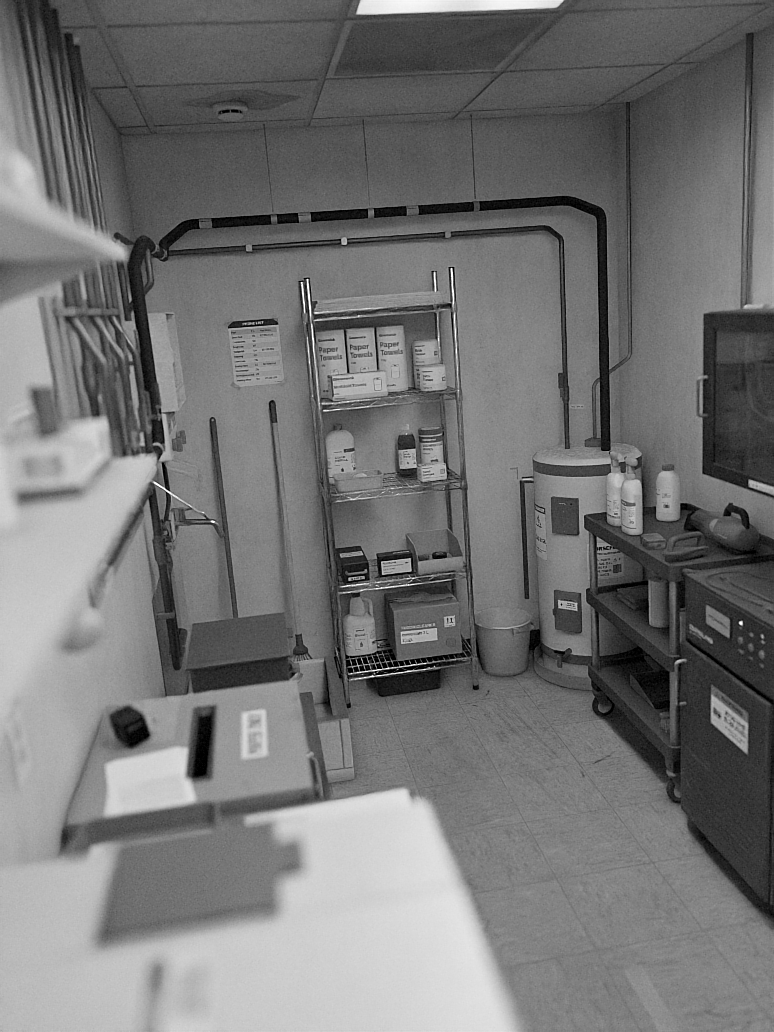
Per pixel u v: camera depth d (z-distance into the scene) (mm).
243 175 3662
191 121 3379
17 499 1036
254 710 1865
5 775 1256
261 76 2813
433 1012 608
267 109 3275
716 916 2447
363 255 3811
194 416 3844
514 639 4009
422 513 4110
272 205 3591
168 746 1739
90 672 1876
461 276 3899
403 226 3812
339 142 3695
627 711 3227
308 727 2726
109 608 2168
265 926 705
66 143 2057
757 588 2471
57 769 1533
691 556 2892
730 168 3027
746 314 2283
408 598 4011
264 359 3838
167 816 1484
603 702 3592
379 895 732
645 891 2566
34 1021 629
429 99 3321
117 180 3290
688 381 3476
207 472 3906
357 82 2984
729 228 3072
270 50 2543
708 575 2593
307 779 1576
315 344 3509
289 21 2317
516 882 2647
